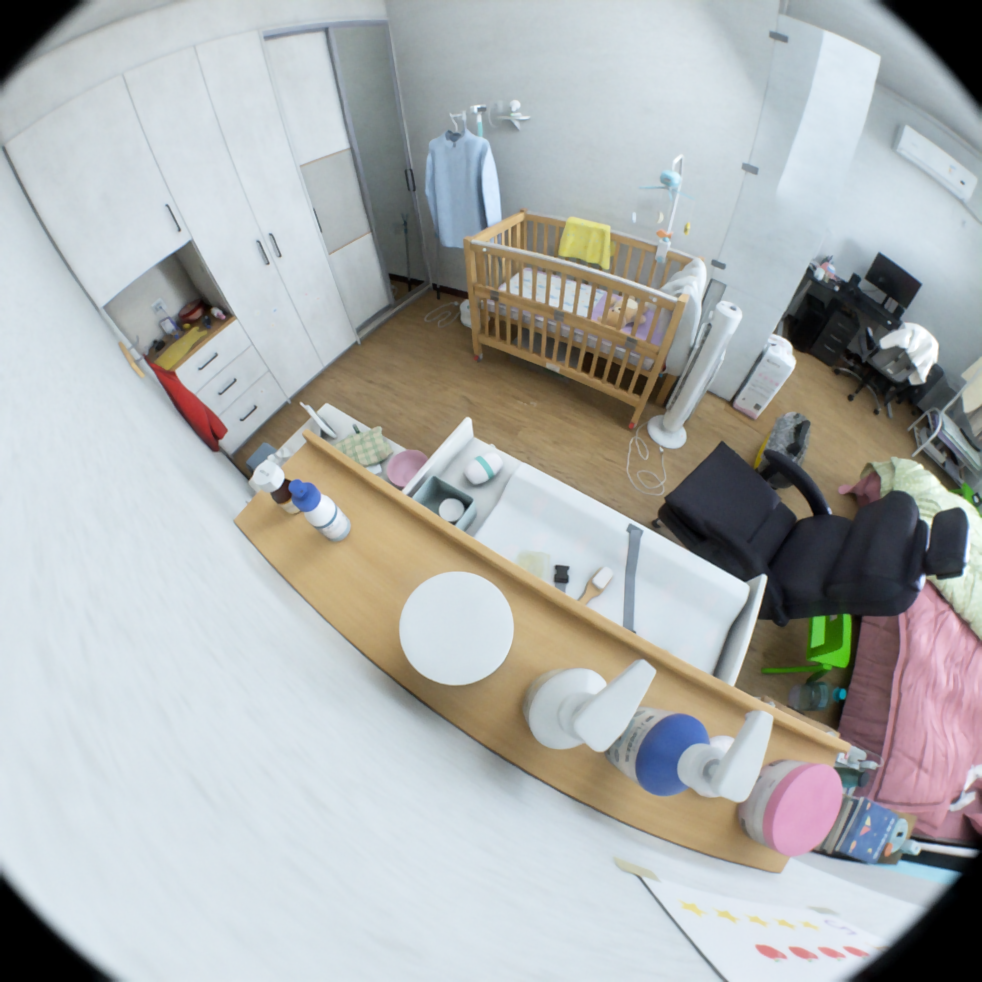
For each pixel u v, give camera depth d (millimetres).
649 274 1893
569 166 1608
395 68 1404
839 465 1861
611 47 895
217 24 506
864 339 1959
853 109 457
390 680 298
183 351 1578
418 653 233
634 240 1711
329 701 159
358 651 320
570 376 2078
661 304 1378
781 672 1218
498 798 164
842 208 1609
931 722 508
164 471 289
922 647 725
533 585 330
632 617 719
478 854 92
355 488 420
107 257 912
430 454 2099
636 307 1785
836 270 2061
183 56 530
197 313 1744
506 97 1392
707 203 1342
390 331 2795
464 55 1224
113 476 155
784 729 235
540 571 792
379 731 165
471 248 1731
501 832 120
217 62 682
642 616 719
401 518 395
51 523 70
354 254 2248
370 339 2759
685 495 1239
